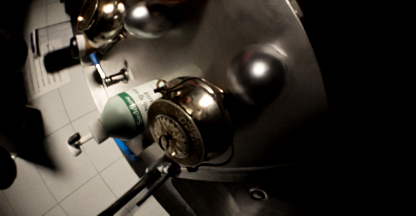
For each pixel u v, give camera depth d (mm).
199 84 157
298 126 166
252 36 154
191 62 215
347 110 743
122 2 188
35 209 165
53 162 279
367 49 511
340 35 599
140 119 210
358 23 483
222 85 204
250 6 138
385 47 408
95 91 439
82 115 397
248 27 151
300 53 133
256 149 217
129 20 148
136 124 205
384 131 569
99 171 395
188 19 186
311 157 170
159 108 158
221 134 158
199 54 202
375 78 536
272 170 211
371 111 619
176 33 206
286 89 158
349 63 632
